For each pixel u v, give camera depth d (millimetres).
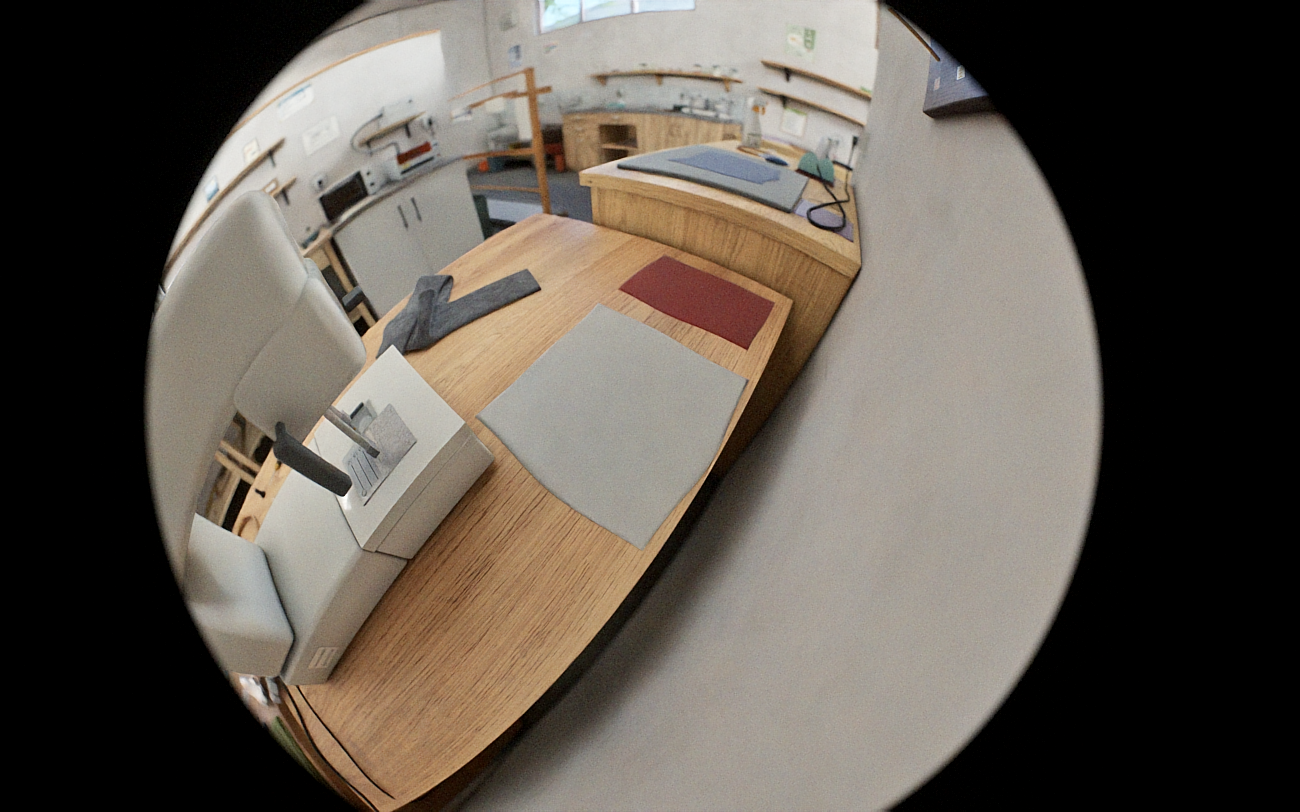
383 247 1186
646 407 312
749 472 530
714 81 1710
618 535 246
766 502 299
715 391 322
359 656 152
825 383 305
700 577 366
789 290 428
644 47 1606
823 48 757
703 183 416
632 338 363
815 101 1339
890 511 87
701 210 408
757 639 123
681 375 334
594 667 604
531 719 579
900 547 68
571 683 669
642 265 452
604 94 2362
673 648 238
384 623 182
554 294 414
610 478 273
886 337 165
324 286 91
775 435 474
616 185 453
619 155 2917
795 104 1493
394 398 228
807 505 185
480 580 220
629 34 1482
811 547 141
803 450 270
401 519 190
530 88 1107
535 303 405
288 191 607
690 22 1126
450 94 2275
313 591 125
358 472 187
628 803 55
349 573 147
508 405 314
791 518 201
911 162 137
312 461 96
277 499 162
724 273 445
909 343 124
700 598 292
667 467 278
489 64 2241
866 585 75
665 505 259
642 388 325
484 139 3402
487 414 309
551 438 295
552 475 274
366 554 162
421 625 189
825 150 497
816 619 91
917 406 97
